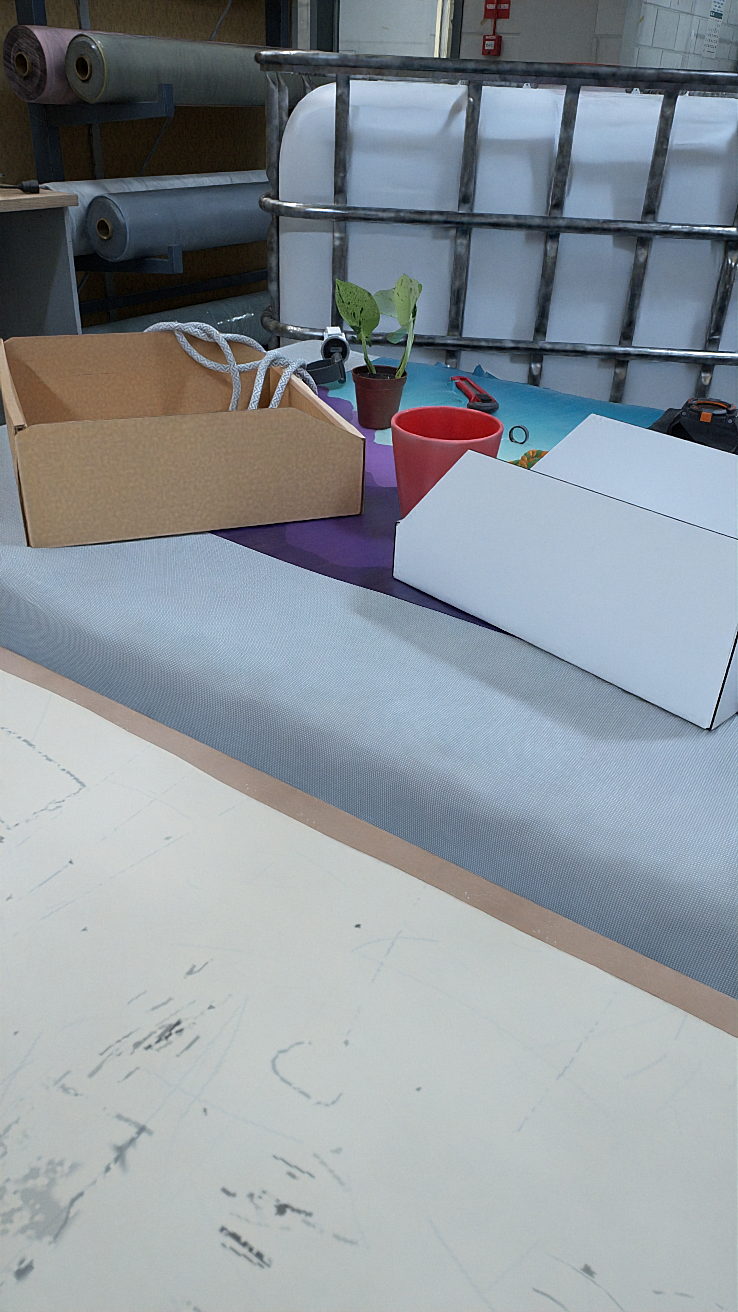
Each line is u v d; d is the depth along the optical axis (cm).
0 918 50.1
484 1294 35.4
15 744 63.1
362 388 114.4
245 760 69.4
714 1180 39.6
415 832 62.5
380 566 83.8
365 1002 46.5
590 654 68.6
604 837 54.3
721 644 60.5
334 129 162.8
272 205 168.7
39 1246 36.2
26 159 313.7
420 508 76.2
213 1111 41.3
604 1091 42.9
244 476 86.8
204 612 74.6
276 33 371.4
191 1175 38.8
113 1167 39.0
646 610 63.7
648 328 175.2
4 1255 35.9
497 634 74.4
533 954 49.5
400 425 90.9
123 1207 37.6
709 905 51.5
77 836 55.7
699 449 73.8
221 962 48.2
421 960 48.9
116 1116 40.9
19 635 79.9
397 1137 40.6
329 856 55.2
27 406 106.7
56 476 80.7
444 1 928.0
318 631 73.5
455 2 496.8
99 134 332.5
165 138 358.2
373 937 50.1
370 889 53.1
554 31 477.1
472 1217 37.8
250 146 396.0
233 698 67.2
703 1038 45.5
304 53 153.5
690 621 61.5
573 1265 36.5
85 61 271.1
